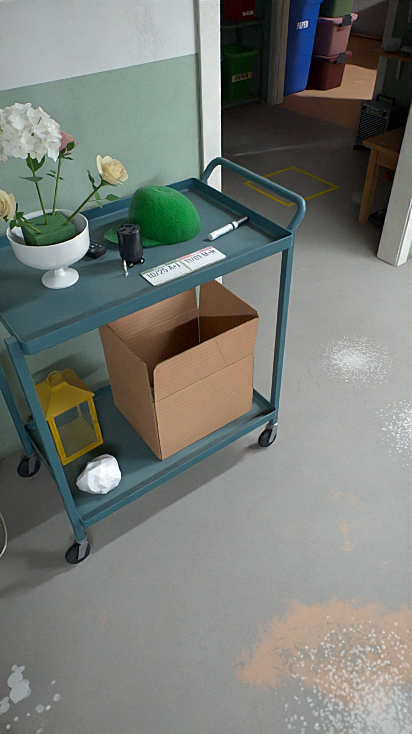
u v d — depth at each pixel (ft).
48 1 3.960
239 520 5.455
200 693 4.316
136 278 4.050
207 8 4.646
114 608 4.827
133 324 5.432
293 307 8.154
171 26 4.584
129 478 5.194
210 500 5.638
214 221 4.702
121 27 4.351
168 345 5.900
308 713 4.201
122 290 3.934
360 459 5.995
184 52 4.774
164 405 4.870
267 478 5.830
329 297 8.327
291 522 5.426
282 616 4.743
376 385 6.862
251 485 5.767
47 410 4.847
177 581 4.997
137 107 4.788
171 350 5.974
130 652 4.553
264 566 5.087
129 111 4.764
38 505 5.643
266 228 4.549
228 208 4.873
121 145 4.891
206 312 5.742
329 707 4.229
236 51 15.211
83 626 4.719
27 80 4.153
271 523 5.422
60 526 5.453
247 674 4.409
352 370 7.080
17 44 3.988
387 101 12.137
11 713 4.252
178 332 5.881
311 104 15.363
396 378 6.949
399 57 10.997
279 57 14.670
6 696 4.339
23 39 3.993
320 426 6.367
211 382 5.105
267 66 15.024
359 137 12.595
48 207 4.800
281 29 14.231
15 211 3.375
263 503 5.597
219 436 5.561
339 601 4.831
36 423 3.843
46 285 3.980
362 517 5.453
